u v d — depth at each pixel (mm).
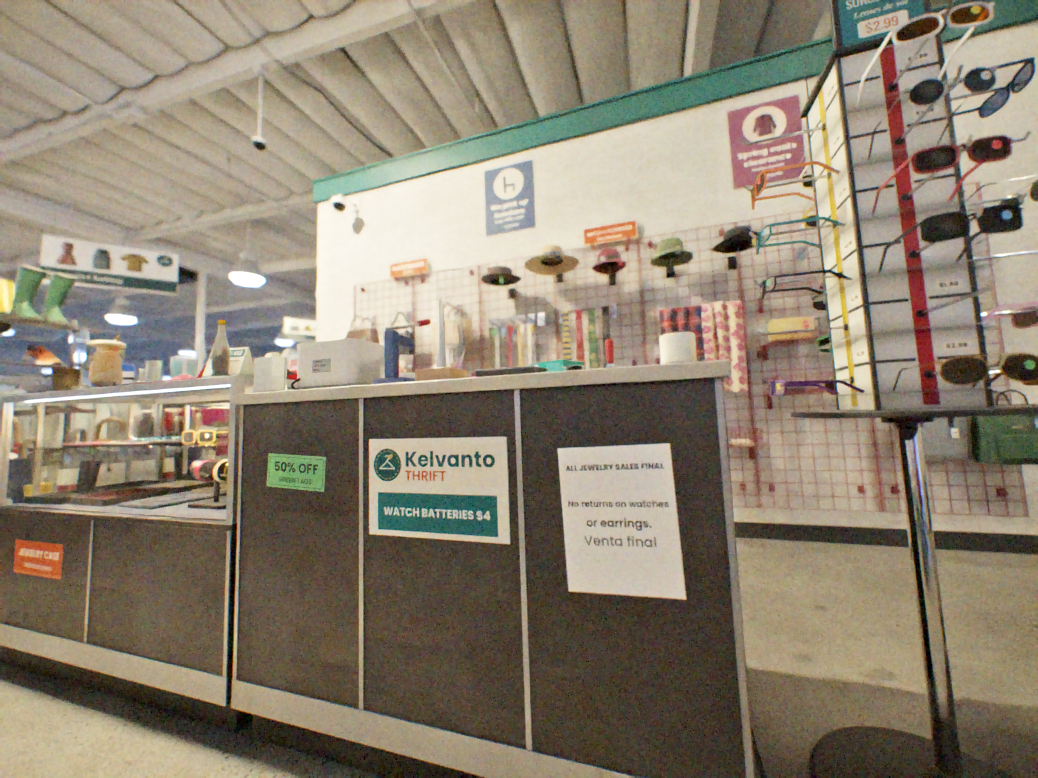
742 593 1718
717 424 701
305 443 992
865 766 849
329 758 949
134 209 7833
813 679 1167
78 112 5176
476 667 808
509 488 814
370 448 924
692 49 3758
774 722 1014
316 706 919
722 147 2644
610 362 792
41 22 3973
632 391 751
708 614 684
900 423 811
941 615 765
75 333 2968
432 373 891
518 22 3861
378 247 3482
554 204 2992
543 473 794
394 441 905
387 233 3462
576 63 4439
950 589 1686
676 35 4057
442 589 845
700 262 2635
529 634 779
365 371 1017
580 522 763
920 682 1138
